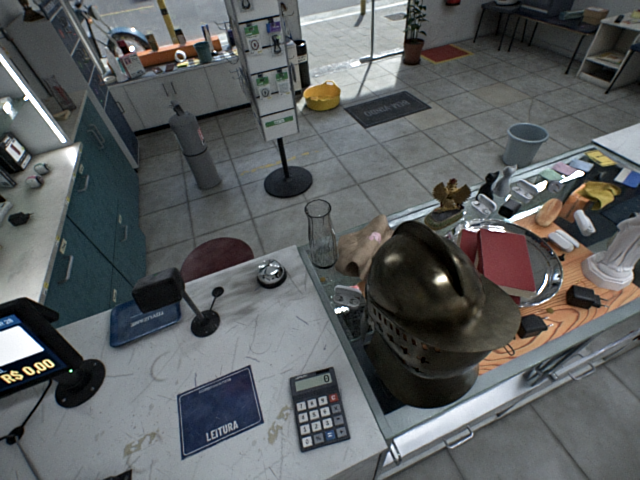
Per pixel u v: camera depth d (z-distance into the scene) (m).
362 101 3.643
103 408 0.713
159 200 2.735
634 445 1.339
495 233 0.834
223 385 0.723
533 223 0.967
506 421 1.437
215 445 0.646
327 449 0.625
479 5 4.395
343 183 2.676
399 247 0.566
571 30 3.452
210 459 0.630
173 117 2.399
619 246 0.748
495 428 1.422
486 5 4.187
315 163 2.904
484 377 0.696
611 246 0.769
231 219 2.495
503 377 0.693
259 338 0.793
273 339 0.789
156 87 3.259
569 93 3.364
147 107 3.349
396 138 3.069
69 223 1.398
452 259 0.483
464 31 4.572
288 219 2.440
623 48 3.398
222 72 3.391
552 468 1.312
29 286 1.089
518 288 0.721
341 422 0.641
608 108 3.105
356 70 4.257
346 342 0.776
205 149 2.590
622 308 0.774
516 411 1.460
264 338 0.792
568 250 0.874
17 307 0.490
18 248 1.221
